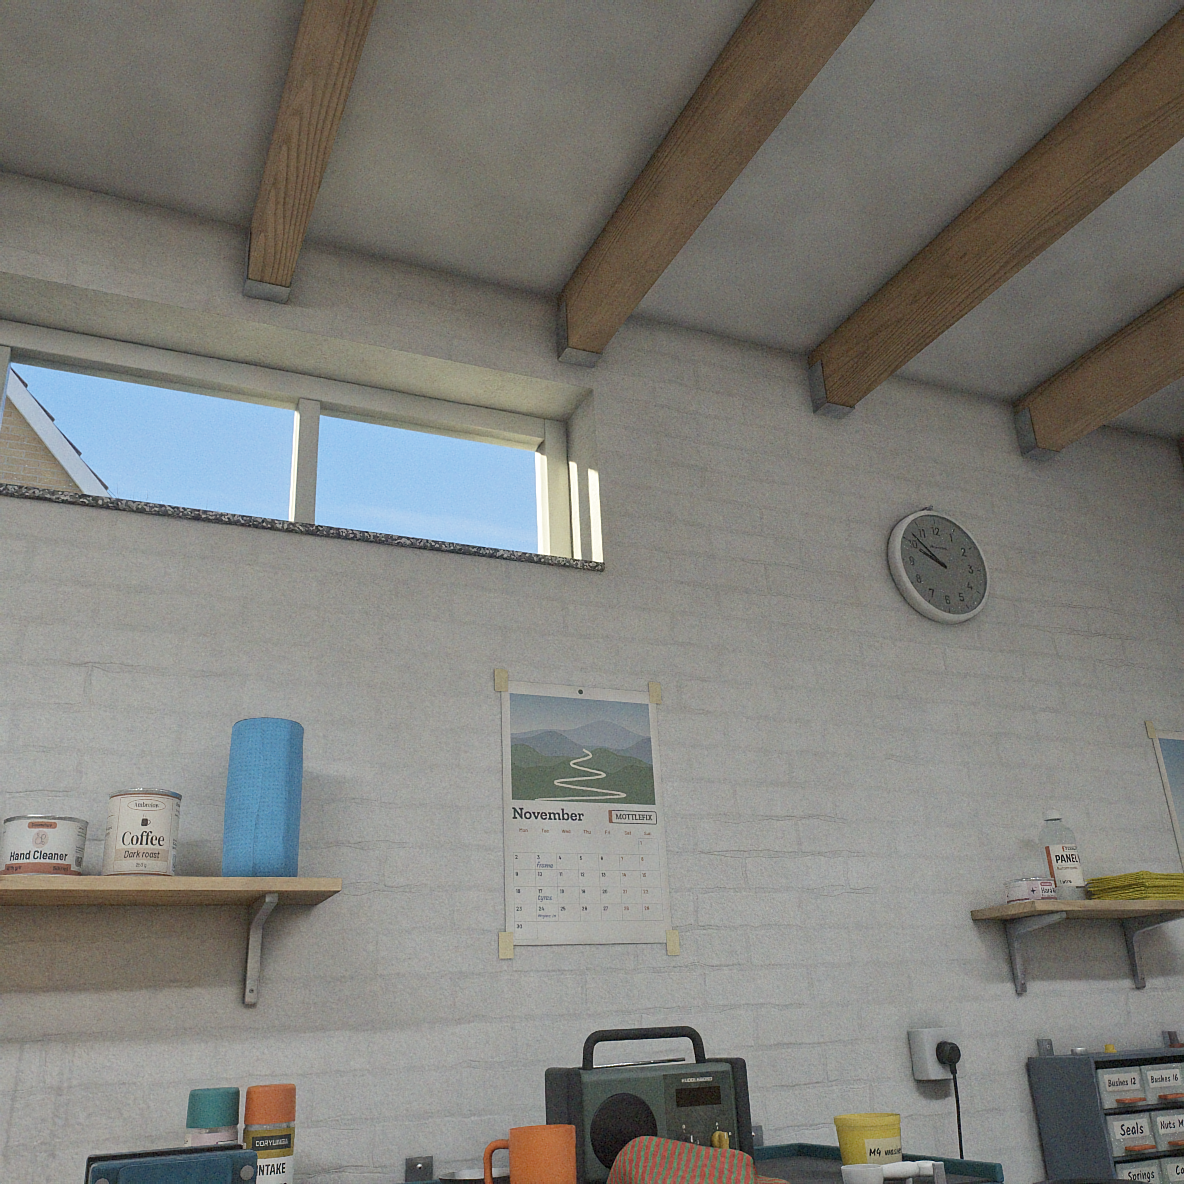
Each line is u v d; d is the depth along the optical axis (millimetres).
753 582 2257
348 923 1702
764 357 2496
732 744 2100
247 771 1590
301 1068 1605
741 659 2178
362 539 1929
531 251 2167
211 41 1682
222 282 2002
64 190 1938
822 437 2482
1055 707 2483
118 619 1721
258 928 1624
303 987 1644
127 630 1721
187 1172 817
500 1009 1750
